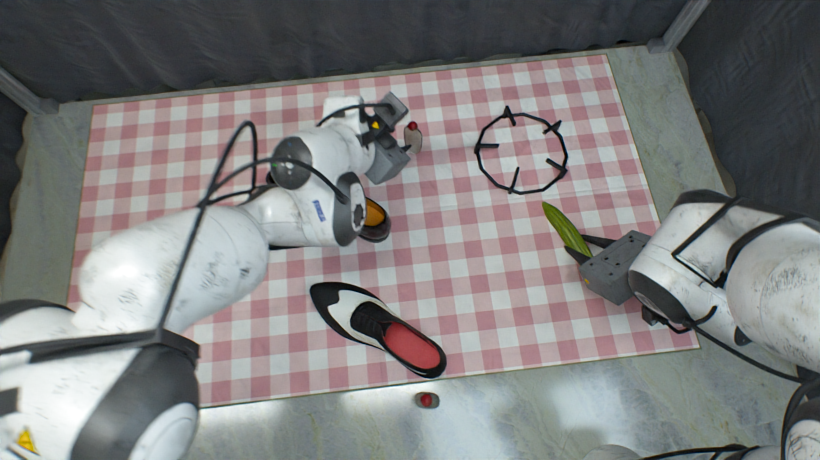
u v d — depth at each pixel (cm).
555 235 104.2
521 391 93.2
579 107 115.4
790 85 89.2
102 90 117.3
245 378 94.4
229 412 92.4
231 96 117.5
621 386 93.3
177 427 38.1
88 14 95.2
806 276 39.4
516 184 108.5
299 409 92.4
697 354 95.3
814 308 37.6
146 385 37.1
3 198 106.4
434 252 103.1
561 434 90.5
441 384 93.8
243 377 94.5
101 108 116.6
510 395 93.0
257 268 51.2
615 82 117.9
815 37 83.2
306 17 102.4
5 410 35.9
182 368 40.3
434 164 110.5
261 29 103.2
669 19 116.2
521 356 95.4
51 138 113.9
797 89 88.0
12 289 101.2
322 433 90.9
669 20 116.6
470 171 109.8
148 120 115.3
